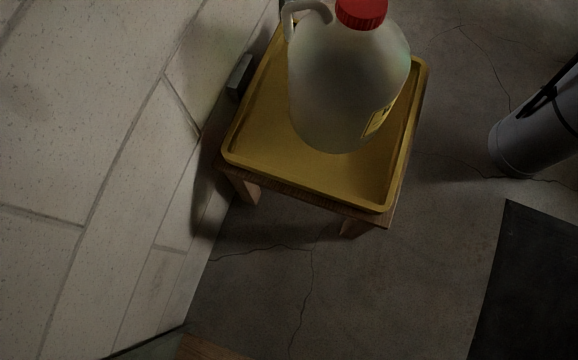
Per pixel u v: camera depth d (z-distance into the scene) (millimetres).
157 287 622
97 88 301
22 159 236
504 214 968
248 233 953
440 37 1145
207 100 573
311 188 595
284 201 979
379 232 955
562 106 684
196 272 860
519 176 976
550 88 692
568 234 944
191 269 808
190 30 431
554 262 921
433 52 1126
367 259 935
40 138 250
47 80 237
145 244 518
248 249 941
